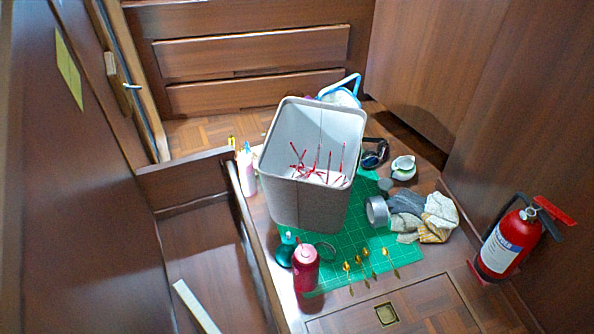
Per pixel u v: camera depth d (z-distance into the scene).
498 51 1.253
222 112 2.017
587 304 1.189
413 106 1.709
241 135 1.954
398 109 1.788
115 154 0.701
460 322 1.471
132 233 0.658
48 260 0.321
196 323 0.704
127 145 0.852
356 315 1.483
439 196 1.678
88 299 0.383
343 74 1.922
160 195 0.877
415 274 1.571
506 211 1.412
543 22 1.079
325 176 1.813
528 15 1.117
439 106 1.601
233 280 0.853
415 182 1.807
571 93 1.057
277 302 0.692
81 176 0.470
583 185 1.096
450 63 1.461
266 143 1.476
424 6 1.425
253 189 1.739
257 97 1.951
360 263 1.592
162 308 0.733
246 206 0.797
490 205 1.484
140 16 1.596
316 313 1.486
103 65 0.834
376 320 1.474
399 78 1.690
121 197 0.652
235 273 0.861
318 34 1.744
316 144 1.743
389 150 1.883
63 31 0.578
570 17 1.005
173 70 1.774
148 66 1.766
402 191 1.774
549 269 1.294
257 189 1.784
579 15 0.982
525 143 1.249
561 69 1.066
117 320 0.453
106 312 0.424
